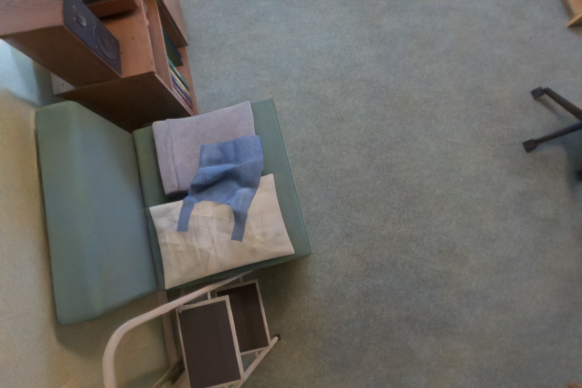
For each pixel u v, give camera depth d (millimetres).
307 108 1561
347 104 1556
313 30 1633
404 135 1517
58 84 950
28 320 729
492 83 1544
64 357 804
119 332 655
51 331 784
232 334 962
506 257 1402
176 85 1310
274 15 1657
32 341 726
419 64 1577
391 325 1373
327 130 1537
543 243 1406
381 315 1382
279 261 1020
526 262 1395
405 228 1442
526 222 1425
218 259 947
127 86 1009
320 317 1390
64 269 754
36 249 800
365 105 1551
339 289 1408
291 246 978
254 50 1627
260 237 943
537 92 1485
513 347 1339
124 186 987
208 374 941
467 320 1364
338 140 1526
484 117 1517
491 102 1528
